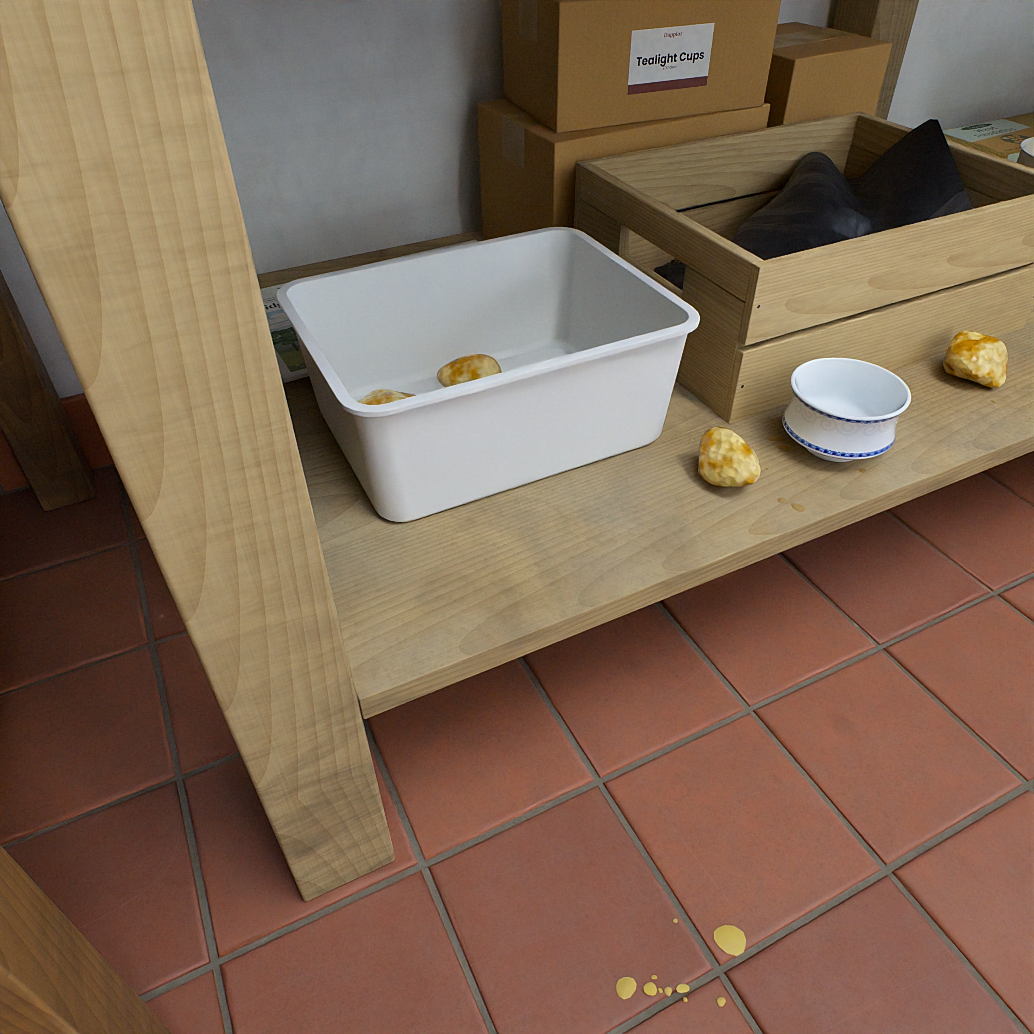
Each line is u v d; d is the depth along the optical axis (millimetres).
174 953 549
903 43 1028
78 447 904
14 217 248
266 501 352
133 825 619
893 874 587
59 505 904
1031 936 550
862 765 651
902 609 778
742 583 806
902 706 693
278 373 320
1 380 799
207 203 270
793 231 744
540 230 704
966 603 785
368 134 881
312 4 784
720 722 687
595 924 560
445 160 937
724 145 815
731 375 647
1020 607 778
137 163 254
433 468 551
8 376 799
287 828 507
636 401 601
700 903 570
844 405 657
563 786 640
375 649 491
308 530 373
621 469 624
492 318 725
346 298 654
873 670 722
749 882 581
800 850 598
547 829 613
